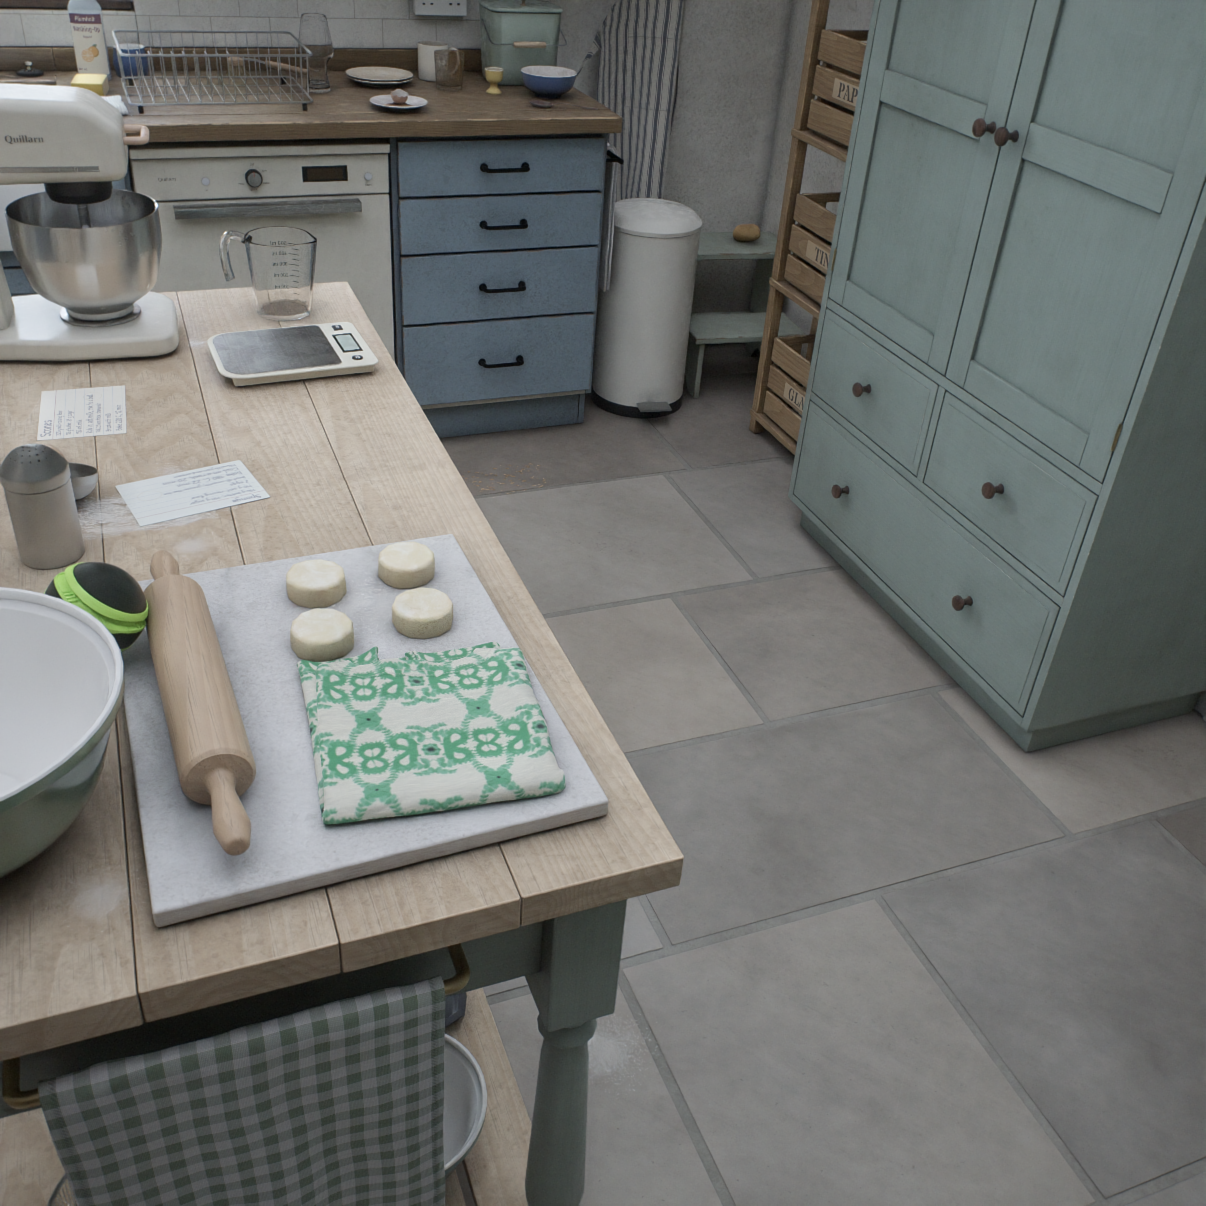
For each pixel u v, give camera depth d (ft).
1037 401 7.341
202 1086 2.996
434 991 3.149
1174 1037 6.251
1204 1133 5.790
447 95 10.319
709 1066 5.916
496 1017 6.070
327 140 9.524
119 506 4.514
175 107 9.269
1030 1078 5.984
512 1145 4.899
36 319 5.670
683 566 9.837
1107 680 7.891
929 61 7.808
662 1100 5.747
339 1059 3.144
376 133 9.402
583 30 11.573
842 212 8.967
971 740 8.202
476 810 3.190
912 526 8.725
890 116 8.283
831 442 9.592
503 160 10.010
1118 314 6.636
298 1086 3.145
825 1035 6.115
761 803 7.528
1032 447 7.416
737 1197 5.364
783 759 7.896
